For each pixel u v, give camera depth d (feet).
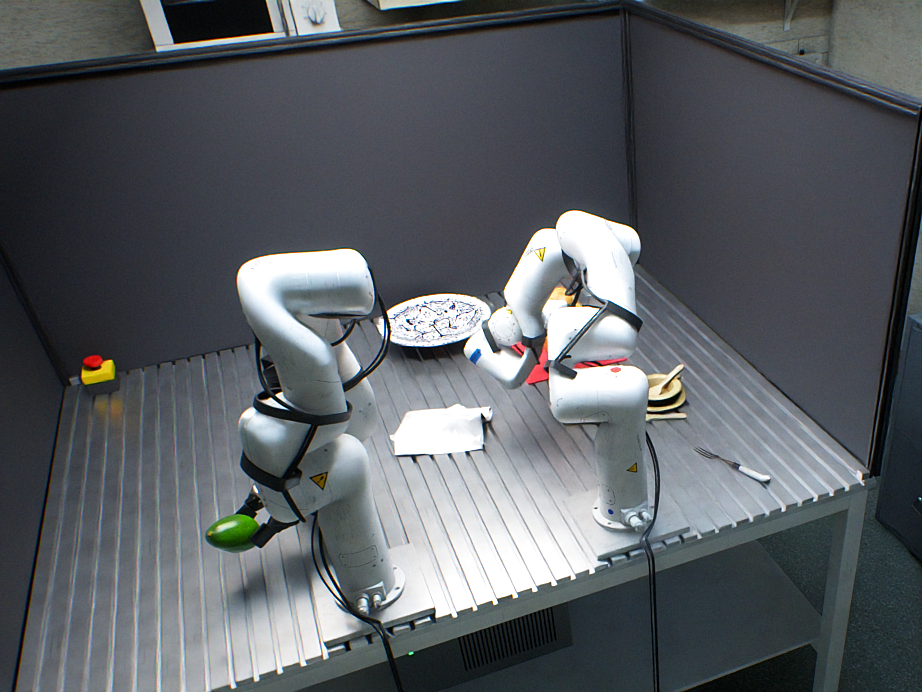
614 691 6.652
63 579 5.413
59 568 5.496
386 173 7.472
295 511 4.367
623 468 5.251
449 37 7.098
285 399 4.206
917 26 9.654
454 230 7.975
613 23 7.549
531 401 6.857
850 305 5.675
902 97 4.672
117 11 8.021
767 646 6.950
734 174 6.596
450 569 5.353
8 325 6.408
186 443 6.570
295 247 7.503
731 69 6.228
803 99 5.535
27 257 6.755
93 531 5.777
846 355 5.874
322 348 4.104
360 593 4.953
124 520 5.858
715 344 7.474
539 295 5.620
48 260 6.822
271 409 4.093
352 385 4.809
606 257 5.023
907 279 5.062
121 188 6.756
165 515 5.884
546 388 7.005
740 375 7.048
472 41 7.182
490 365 5.914
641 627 7.165
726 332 7.455
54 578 5.483
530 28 7.305
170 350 7.553
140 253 7.052
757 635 7.046
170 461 6.389
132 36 8.164
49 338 7.102
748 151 6.319
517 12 7.139
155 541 5.673
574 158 8.058
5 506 5.369
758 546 7.895
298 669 4.831
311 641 4.922
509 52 7.341
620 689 6.665
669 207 7.826
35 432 6.301
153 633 5.017
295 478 4.298
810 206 5.787
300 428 4.186
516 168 7.894
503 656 6.782
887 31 10.096
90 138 6.504
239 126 6.846
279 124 6.949
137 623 5.142
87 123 6.447
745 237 6.704
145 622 5.090
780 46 10.842
